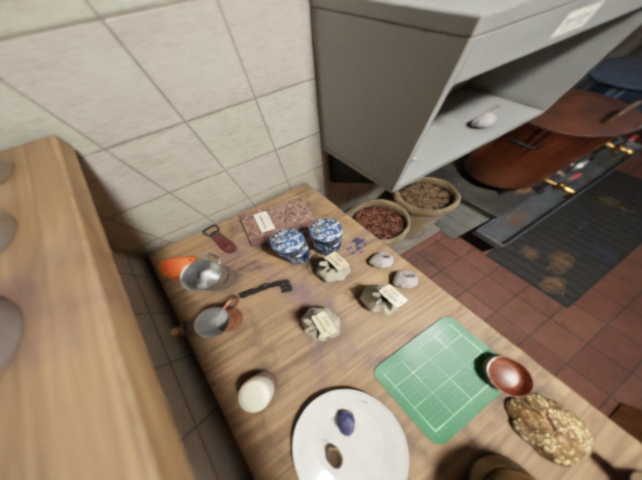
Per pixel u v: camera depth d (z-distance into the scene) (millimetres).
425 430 368
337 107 446
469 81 715
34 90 257
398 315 473
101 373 130
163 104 336
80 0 223
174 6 259
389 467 341
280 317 488
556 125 746
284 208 637
